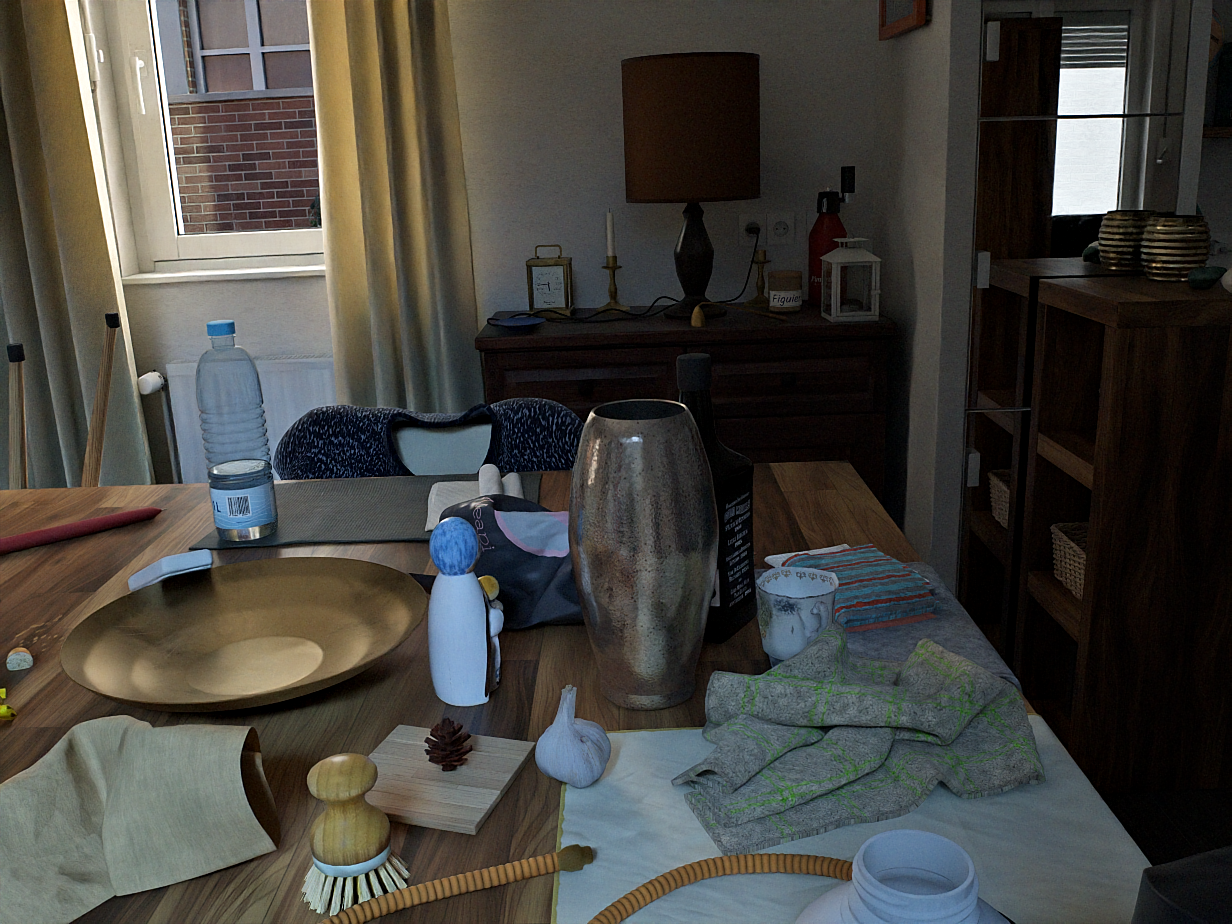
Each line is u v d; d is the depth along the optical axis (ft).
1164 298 6.050
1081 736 6.707
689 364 3.317
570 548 2.988
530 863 2.326
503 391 8.094
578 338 7.895
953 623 3.464
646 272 9.223
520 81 8.811
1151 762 6.762
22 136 8.240
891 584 3.630
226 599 3.726
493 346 7.915
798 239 9.138
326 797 2.210
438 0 8.229
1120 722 6.683
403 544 4.458
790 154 8.950
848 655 3.160
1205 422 6.164
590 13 8.664
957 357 7.314
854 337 7.910
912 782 2.563
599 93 8.832
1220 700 6.648
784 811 2.524
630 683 3.011
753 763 2.571
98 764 2.554
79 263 8.538
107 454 8.926
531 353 7.994
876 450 8.173
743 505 3.441
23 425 6.507
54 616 3.852
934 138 7.198
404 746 2.861
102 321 8.837
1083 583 6.827
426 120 8.116
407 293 8.458
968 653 3.261
